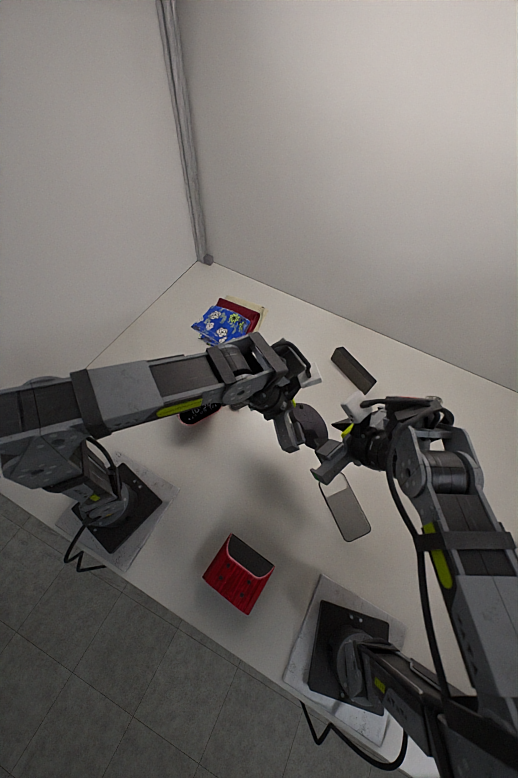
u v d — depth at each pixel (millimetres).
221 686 1165
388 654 433
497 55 445
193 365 362
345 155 637
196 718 1117
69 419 280
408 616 606
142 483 668
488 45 442
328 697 528
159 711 1118
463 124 518
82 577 1303
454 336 855
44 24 443
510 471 775
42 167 524
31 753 1044
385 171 625
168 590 597
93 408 288
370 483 733
